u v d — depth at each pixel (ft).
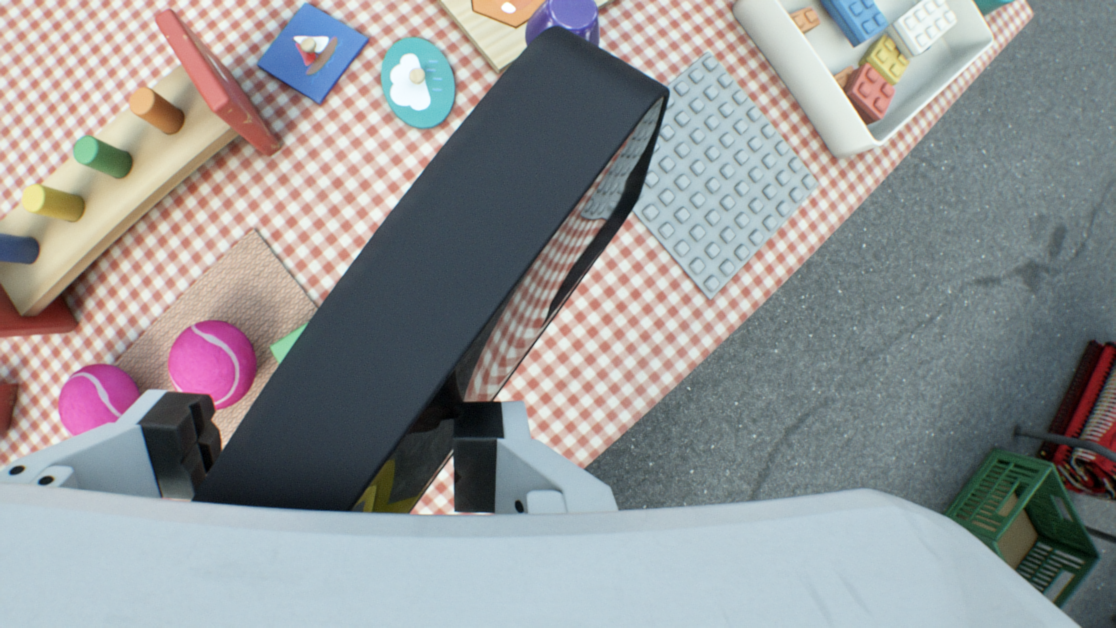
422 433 0.331
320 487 0.285
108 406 1.155
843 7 1.448
